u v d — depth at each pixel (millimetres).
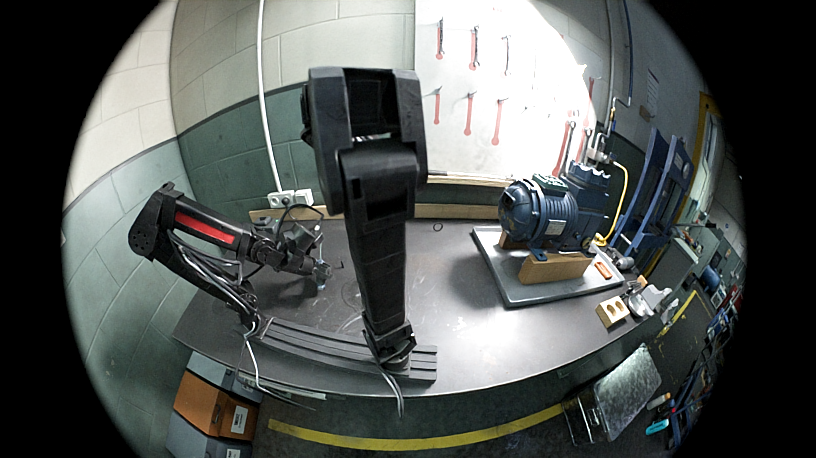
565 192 453
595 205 464
